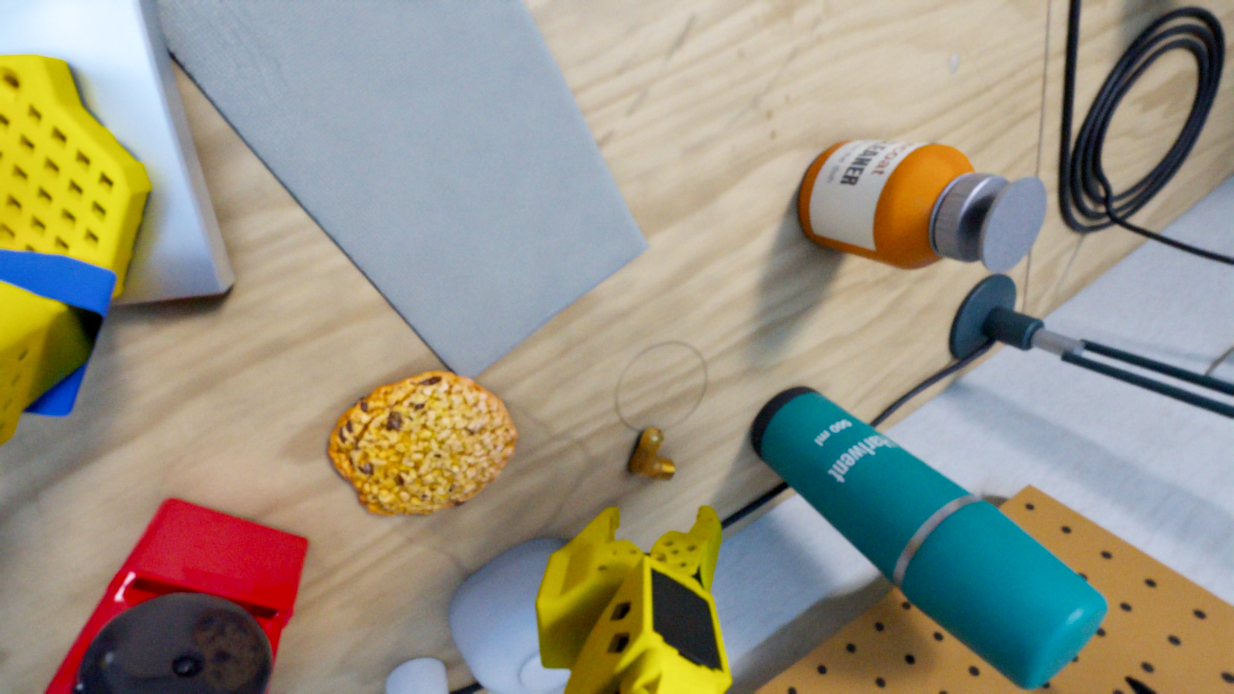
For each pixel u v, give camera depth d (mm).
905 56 306
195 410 230
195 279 193
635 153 264
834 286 361
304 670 316
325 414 256
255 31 184
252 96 192
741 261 319
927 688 281
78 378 158
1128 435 375
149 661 172
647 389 331
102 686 157
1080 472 368
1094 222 469
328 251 227
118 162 159
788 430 352
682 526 402
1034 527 329
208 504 250
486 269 256
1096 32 366
